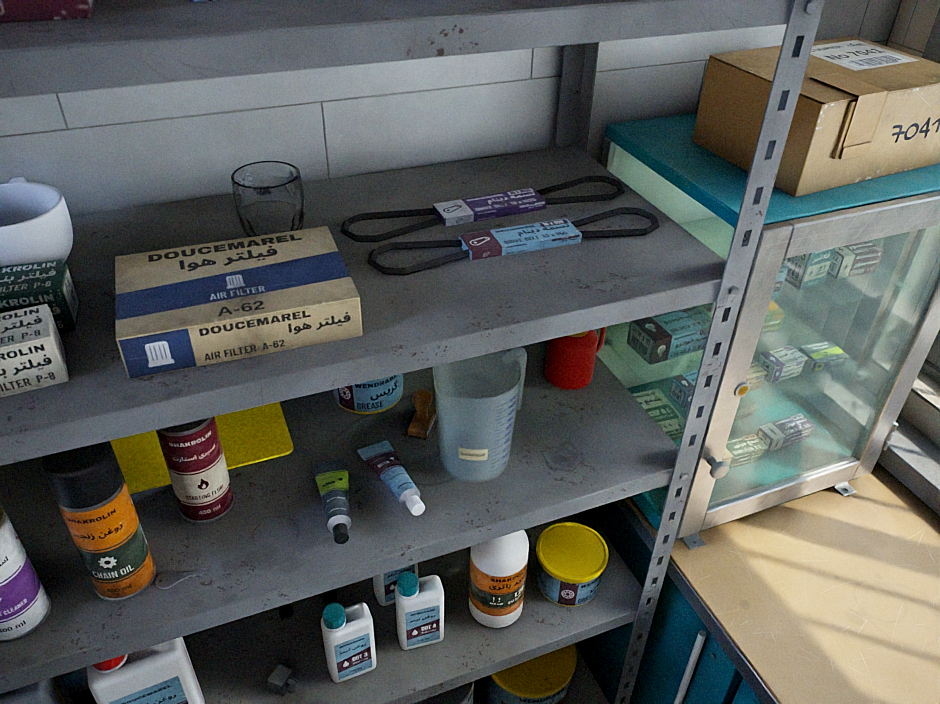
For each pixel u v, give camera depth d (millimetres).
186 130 953
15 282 724
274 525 948
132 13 558
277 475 1015
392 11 581
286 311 711
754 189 795
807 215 931
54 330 688
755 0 670
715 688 1214
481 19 587
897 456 1363
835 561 1233
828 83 938
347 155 1052
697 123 1085
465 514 969
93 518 777
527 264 876
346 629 1056
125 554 824
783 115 752
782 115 752
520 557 1115
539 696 1380
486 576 1127
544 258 887
